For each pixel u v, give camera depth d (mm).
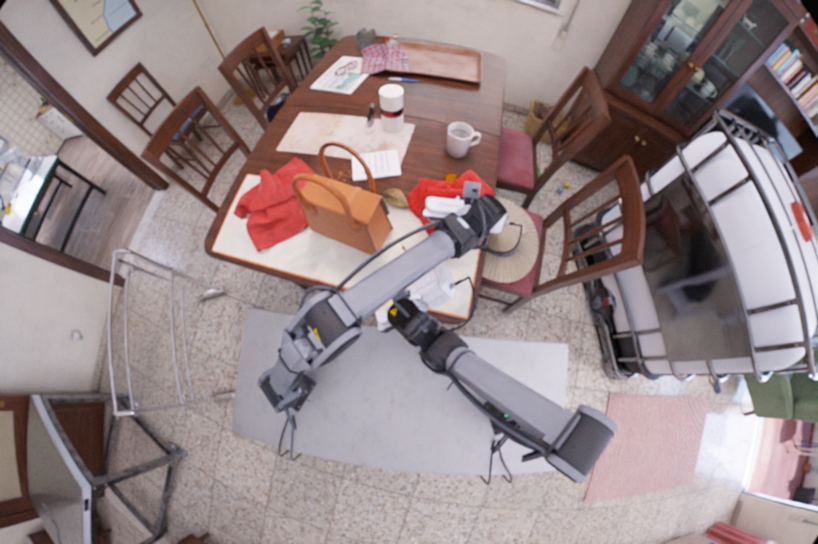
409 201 742
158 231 1605
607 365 1283
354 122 855
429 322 442
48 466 404
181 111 722
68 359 978
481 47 1416
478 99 897
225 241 732
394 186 775
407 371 652
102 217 1685
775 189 376
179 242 1571
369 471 1202
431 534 1087
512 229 916
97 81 742
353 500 1151
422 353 471
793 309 286
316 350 383
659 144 1173
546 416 271
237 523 1063
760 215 381
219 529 1035
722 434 1091
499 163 1148
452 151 779
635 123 1143
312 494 1154
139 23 777
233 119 1909
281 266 708
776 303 335
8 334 502
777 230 306
